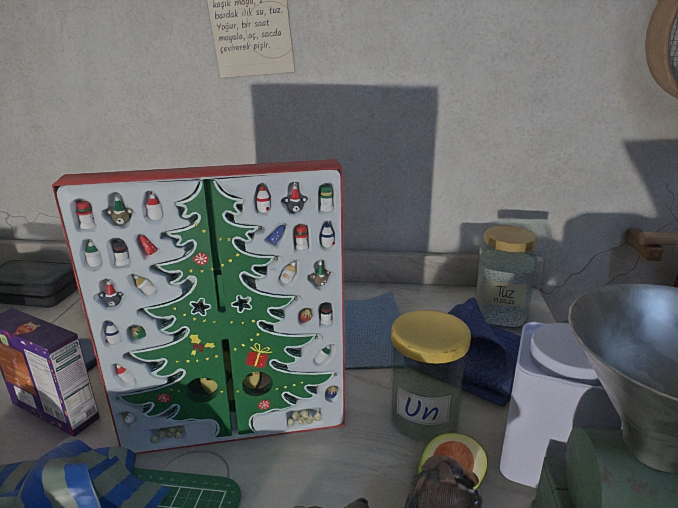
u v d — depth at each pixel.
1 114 0.933
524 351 0.535
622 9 0.757
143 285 0.506
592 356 0.342
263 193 0.491
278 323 0.556
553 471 0.468
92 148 0.942
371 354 0.756
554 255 0.930
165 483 0.547
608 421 0.475
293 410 0.604
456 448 0.524
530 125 0.840
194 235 0.495
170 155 0.931
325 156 0.900
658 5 0.726
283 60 0.838
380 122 0.865
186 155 0.927
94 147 0.940
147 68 0.870
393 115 0.858
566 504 0.436
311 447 0.595
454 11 0.783
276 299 0.540
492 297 0.801
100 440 0.610
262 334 0.555
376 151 0.886
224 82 0.865
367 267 0.957
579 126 0.832
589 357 0.353
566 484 0.455
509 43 0.793
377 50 0.818
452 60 0.812
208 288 0.521
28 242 1.023
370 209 0.932
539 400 0.495
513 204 0.899
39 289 0.887
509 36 0.789
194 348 0.547
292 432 0.616
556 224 0.905
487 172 0.880
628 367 0.413
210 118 0.894
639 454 0.383
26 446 0.603
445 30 0.795
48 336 0.585
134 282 0.513
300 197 0.510
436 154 0.877
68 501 0.436
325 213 0.509
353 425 0.627
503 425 0.623
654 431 0.345
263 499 0.531
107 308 0.512
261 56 0.839
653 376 0.412
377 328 0.820
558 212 0.896
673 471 0.374
